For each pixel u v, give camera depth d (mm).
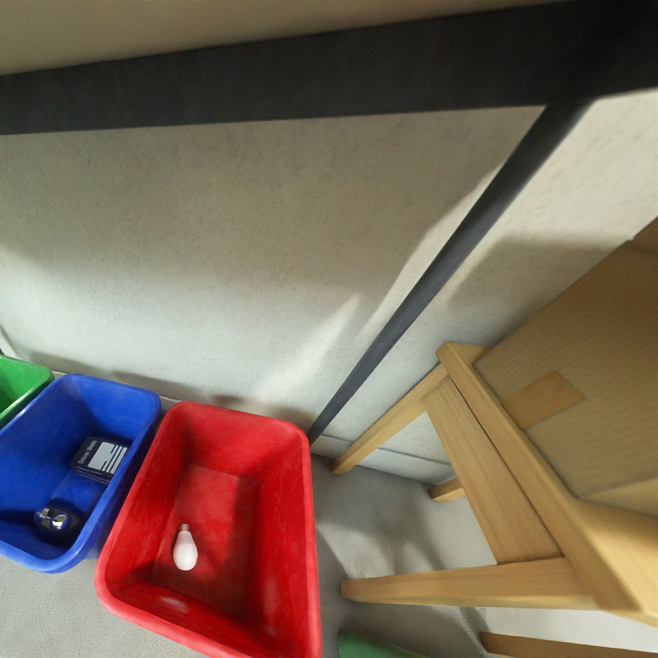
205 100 255
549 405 243
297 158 306
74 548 349
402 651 326
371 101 223
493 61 192
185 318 537
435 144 265
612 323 215
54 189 428
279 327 480
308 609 299
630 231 265
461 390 335
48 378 619
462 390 333
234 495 644
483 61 193
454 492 580
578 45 178
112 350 699
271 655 299
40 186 432
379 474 681
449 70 200
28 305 674
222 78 241
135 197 396
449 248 278
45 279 586
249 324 497
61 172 404
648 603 163
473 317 367
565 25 174
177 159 344
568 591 203
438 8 175
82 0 155
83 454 652
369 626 466
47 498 637
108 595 312
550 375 249
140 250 458
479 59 193
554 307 261
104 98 279
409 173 285
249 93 243
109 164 375
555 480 223
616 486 191
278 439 531
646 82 148
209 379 655
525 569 233
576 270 298
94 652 449
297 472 445
